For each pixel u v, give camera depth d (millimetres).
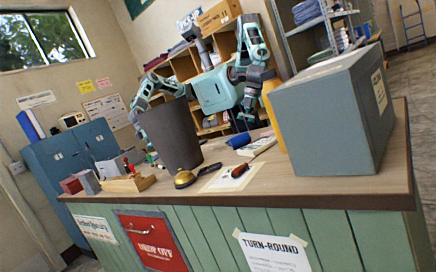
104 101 3325
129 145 3514
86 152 2630
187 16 2973
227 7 2269
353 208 480
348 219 530
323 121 515
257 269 772
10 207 2556
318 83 490
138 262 1345
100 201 1222
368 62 560
